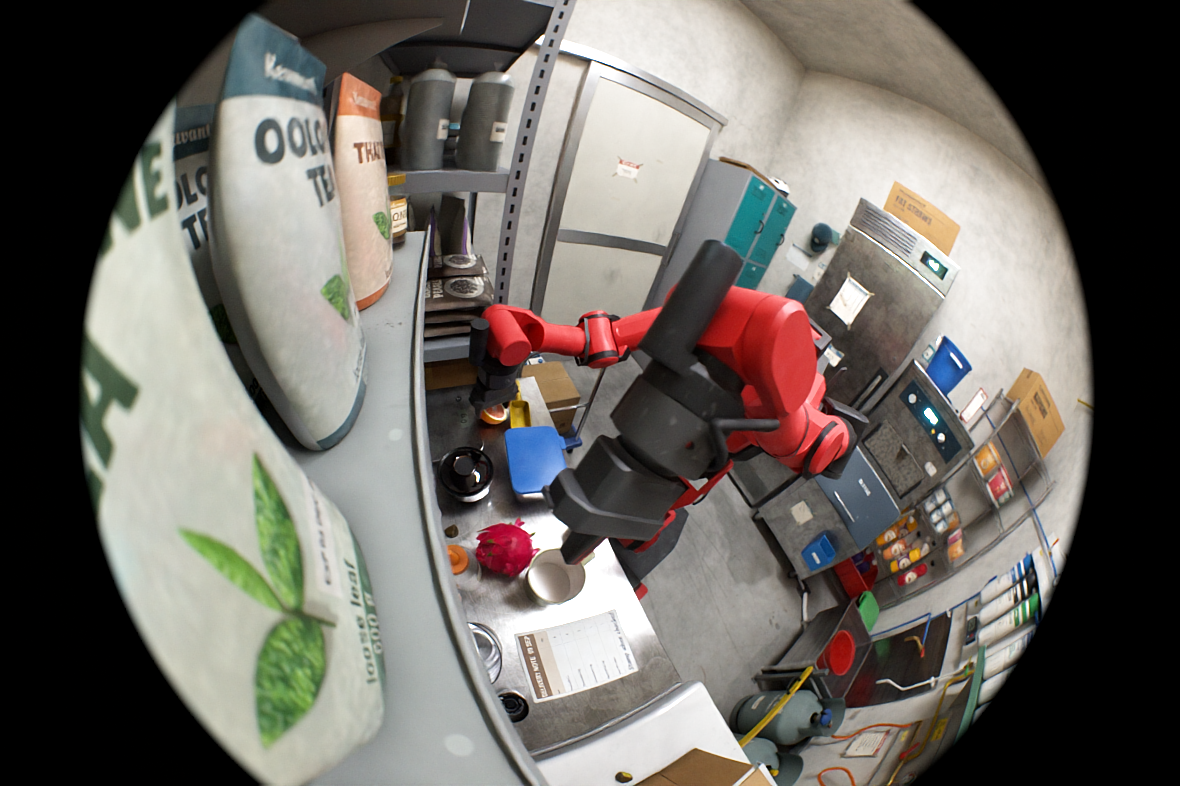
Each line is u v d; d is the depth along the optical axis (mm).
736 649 1034
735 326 178
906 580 758
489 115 391
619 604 494
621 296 2106
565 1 190
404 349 229
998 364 432
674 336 179
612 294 2059
